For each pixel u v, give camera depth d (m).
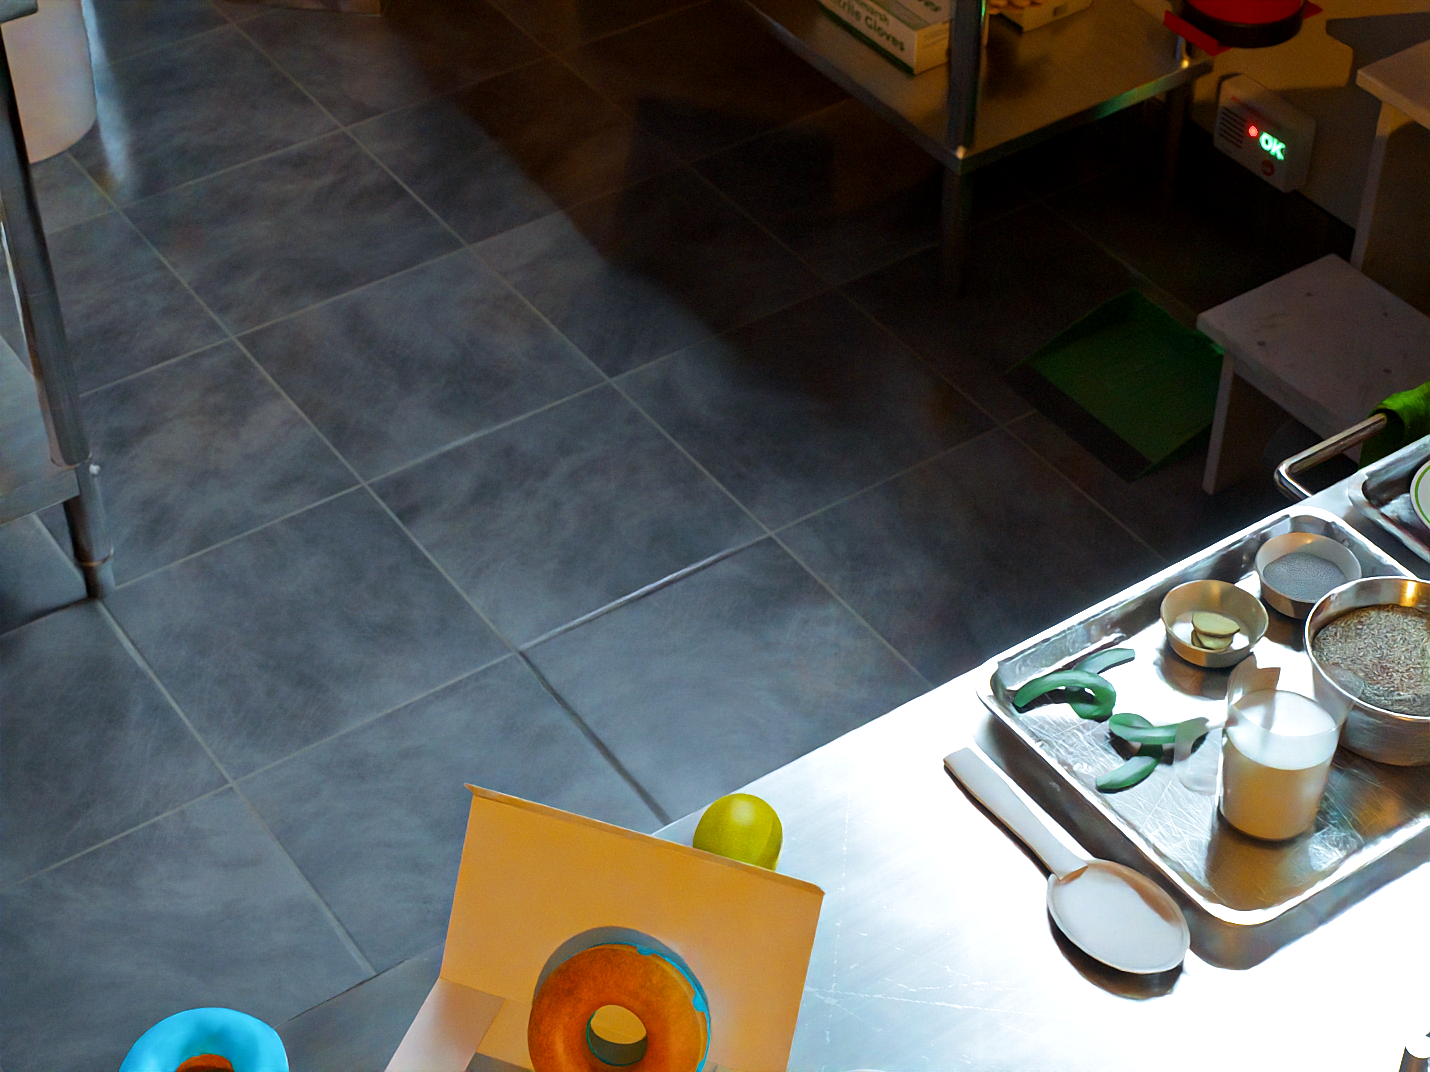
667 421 3.140
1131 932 1.519
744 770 2.711
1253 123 3.281
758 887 1.345
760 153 3.574
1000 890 1.550
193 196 3.498
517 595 2.911
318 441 3.113
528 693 2.796
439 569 2.943
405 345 3.253
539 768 2.713
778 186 3.514
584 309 3.308
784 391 3.183
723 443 3.109
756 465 3.078
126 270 3.372
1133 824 1.587
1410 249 2.984
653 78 3.718
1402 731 1.583
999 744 1.640
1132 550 2.965
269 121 3.636
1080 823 1.590
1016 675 1.671
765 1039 1.353
